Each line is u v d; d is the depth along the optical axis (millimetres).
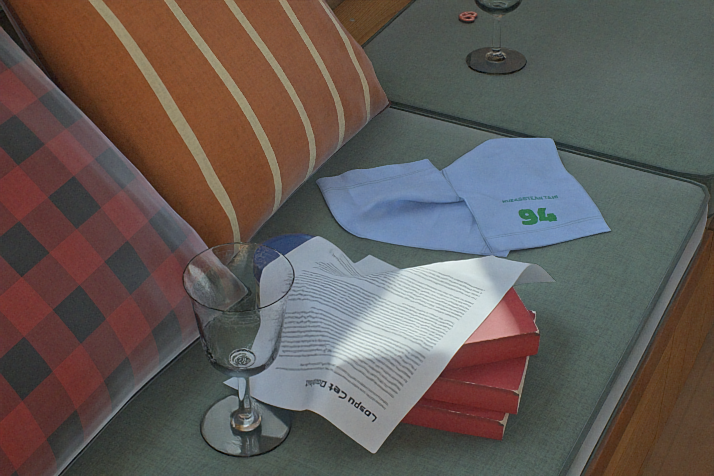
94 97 1230
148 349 1121
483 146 1468
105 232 1115
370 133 1526
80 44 1223
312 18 1438
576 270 1318
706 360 1923
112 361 1081
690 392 1867
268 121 1328
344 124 1455
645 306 1281
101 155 1160
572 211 1393
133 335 1105
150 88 1246
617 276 1309
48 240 1076
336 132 1441
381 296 1153
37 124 1121
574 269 1319
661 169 1484
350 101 1460
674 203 1418
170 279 1158
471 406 1122
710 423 1815
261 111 1323
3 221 1060
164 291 1148
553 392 1169
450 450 1111
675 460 1757
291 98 1363
